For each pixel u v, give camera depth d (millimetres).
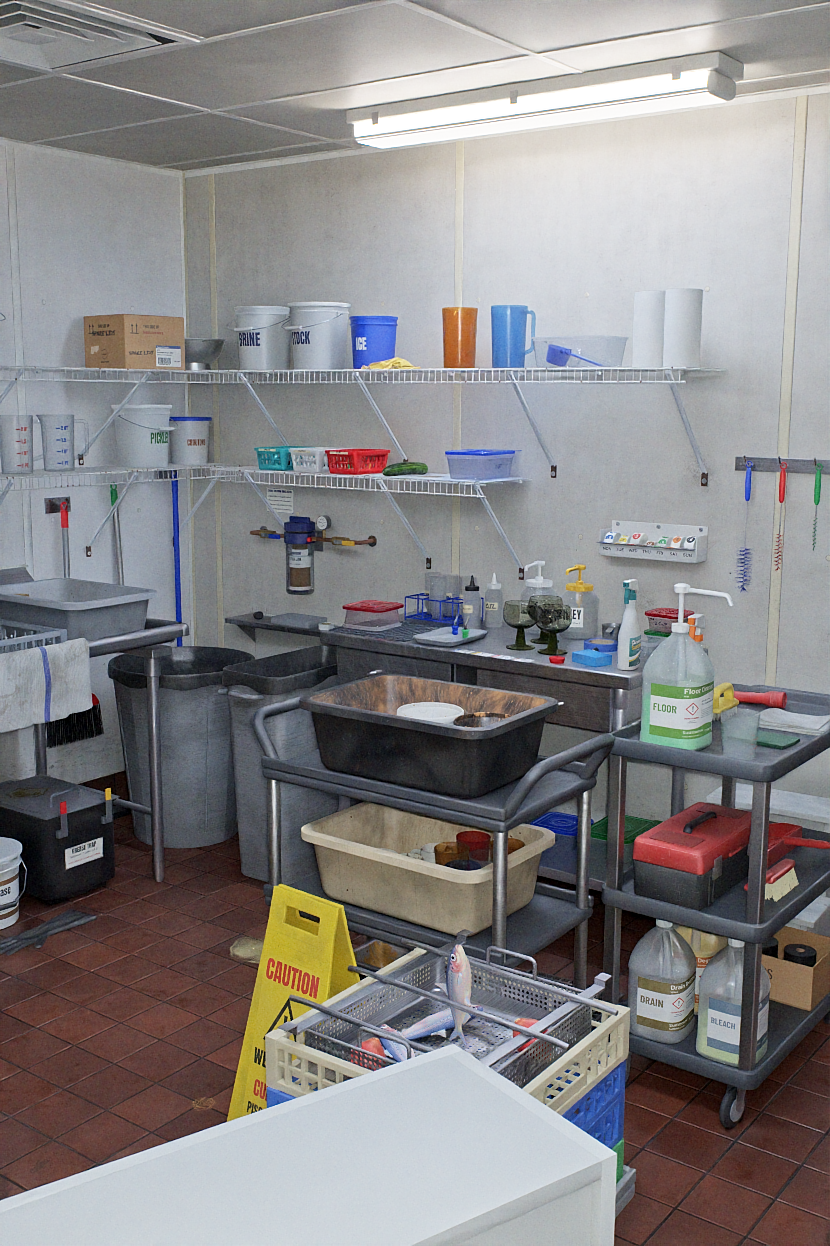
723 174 4000
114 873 4577
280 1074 2426
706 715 3088
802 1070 3359
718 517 4165
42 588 4673
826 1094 3245
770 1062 3080
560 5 3029
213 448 5466
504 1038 2565
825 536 3967
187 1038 3508
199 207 5324
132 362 4846
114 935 4169
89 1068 3350
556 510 4517
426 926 3040
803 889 3246
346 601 5145
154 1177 1600
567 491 4481
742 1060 3027
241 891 4542
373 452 4726
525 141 4391
